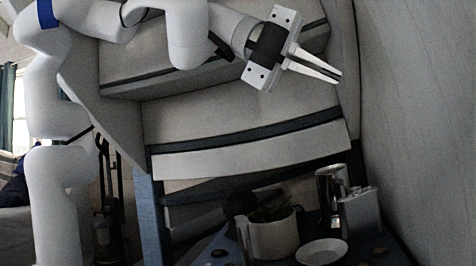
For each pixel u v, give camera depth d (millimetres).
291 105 696
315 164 818
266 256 358
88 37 848
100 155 1698
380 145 382
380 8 293
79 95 716
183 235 803
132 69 764
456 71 135
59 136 484
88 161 472
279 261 340
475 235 76
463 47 123
